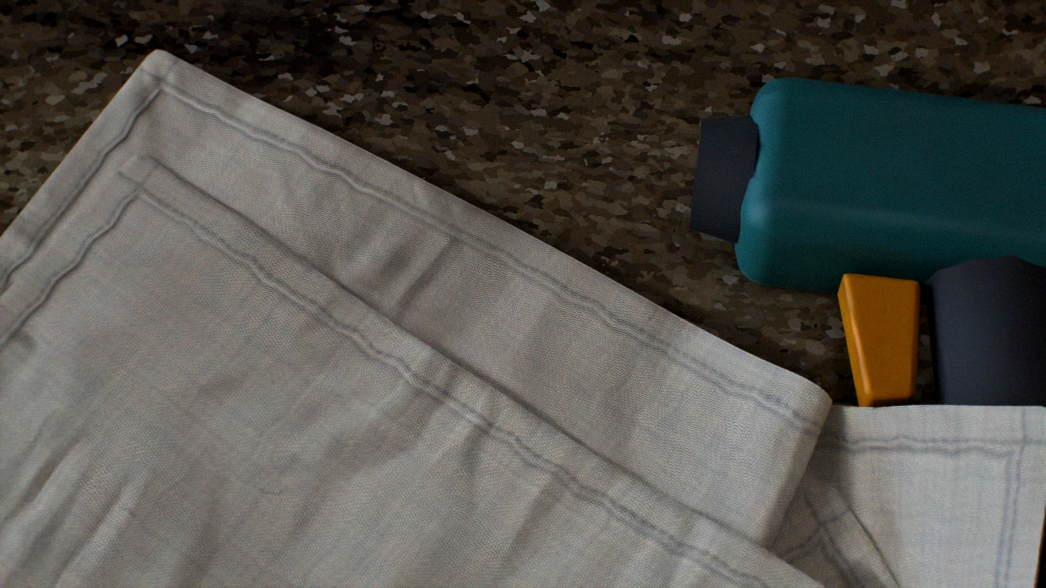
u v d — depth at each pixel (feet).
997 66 1.633
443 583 1.408
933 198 1.430
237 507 1.437
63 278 1.538
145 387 1.483
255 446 1.460
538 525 1.428
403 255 1.538
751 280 1.522
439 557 1.417
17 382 1.494
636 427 1.465
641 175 1.586
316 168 1.576
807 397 1.430
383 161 1.581
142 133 1.606
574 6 1.665
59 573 1.410
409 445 1.458
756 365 1.467
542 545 1.420
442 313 1.514
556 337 1.503
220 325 1.507
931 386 1.495
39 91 1.633
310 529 1.428
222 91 1.624
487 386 1.478
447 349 1.499
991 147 1.450
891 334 1.426
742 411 1.450
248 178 1.574
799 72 1.631
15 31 1.663
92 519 1.430
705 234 1.560
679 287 1.538
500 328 1.507
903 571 1.392
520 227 1.565
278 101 1.624
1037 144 1.450
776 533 1.411
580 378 1.487
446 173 1.589
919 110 1.465
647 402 1.474
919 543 1.385
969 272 1.424
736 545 1.395
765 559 1.386
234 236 1.544
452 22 1.659
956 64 1.634
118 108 1.618
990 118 1.461
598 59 1.639
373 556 1.418
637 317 1.510
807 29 1.652
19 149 1.606
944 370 1.416
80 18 1.668
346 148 1.587
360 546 1.422
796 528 1.432
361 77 1.634
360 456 1.455
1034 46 1.642
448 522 1.430
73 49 1.653
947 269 1.439
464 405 1.472
